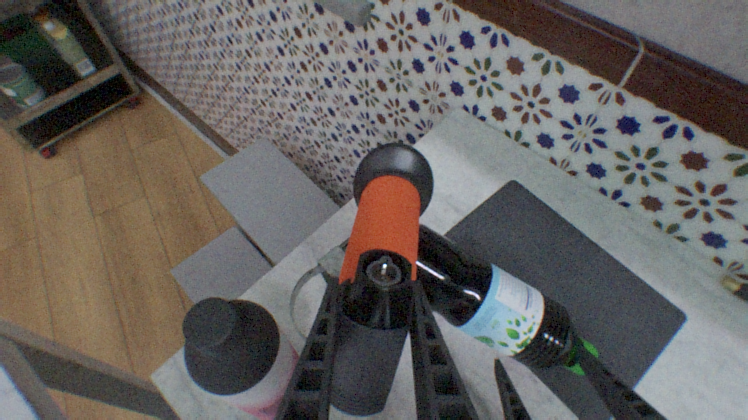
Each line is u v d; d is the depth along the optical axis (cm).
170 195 158.0
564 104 46.4
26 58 169.4
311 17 69.0
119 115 180.0
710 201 41.8
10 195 157.7
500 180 51.1
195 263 115.9
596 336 40.9
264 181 100.1
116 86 178.3
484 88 52.9
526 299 35.1
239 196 97.8
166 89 169.0
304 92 87.7
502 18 44.0
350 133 85.1
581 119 46.1
